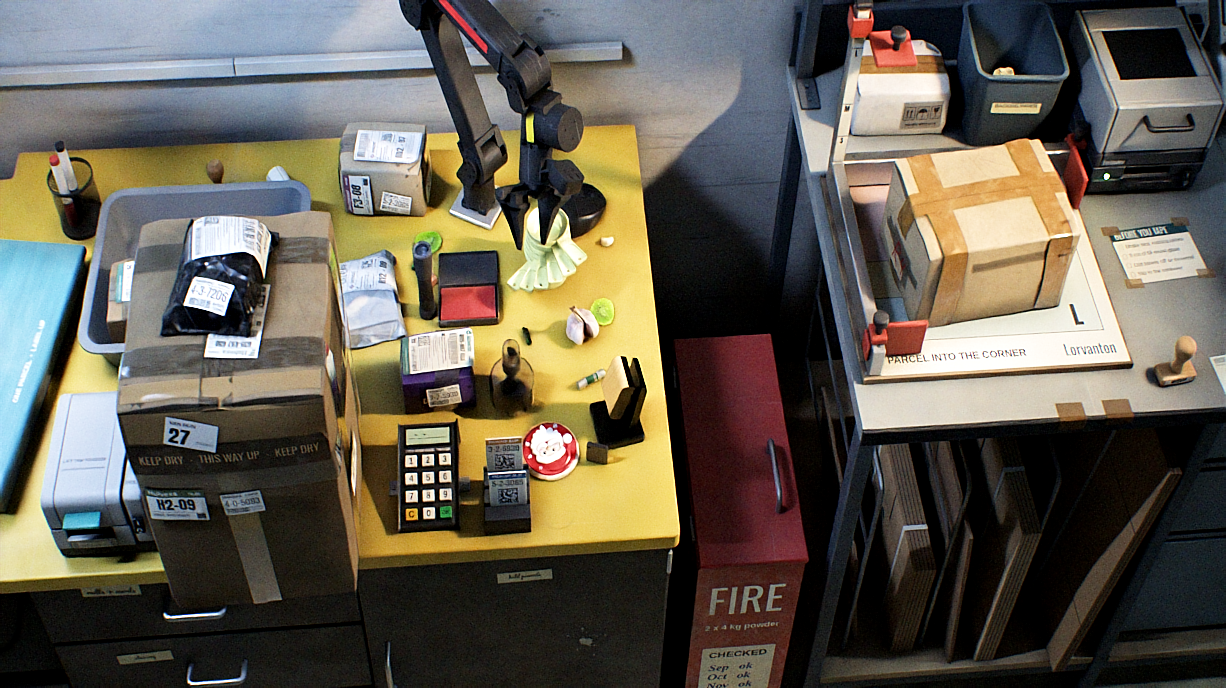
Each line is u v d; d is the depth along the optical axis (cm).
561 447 227.4
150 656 237.3
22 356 230.1
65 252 242.9
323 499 196.1
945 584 272.2
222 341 185.9
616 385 223.5
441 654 245.1
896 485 270.1
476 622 239.2
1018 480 255.3
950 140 254.3
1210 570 267.4
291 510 196.3
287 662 242.6
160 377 182.7
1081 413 220.6
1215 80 238.1
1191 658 283.8
